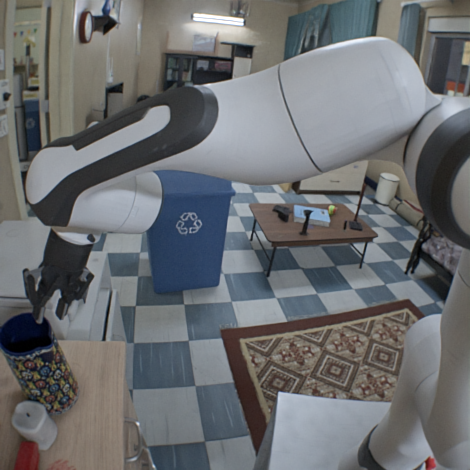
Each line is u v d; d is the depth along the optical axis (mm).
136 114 252
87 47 2239
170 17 6155
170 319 1739
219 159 256
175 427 1134
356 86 217
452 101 219
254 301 1990
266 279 2221
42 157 286
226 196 1758
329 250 2693
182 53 6140
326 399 671
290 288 2157
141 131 248
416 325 439
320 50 240
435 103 228
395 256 2716
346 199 3876
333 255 2624
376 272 2449
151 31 6184
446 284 2363
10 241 857
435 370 346
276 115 240
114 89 2730
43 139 2005
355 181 3925
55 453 394
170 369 1420
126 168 257
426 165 193
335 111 225
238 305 1936
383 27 3925
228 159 256
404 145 250
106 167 256
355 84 216
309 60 236
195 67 6432
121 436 468
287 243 2140
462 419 261
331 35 4941
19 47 5772
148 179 385
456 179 172
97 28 2340
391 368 1550
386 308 2034
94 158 262
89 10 2087
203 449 1060
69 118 2006
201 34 6511
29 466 323
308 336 1750
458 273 296
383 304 2073
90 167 260
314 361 1579
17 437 392
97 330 1050
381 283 2313
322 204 2749
